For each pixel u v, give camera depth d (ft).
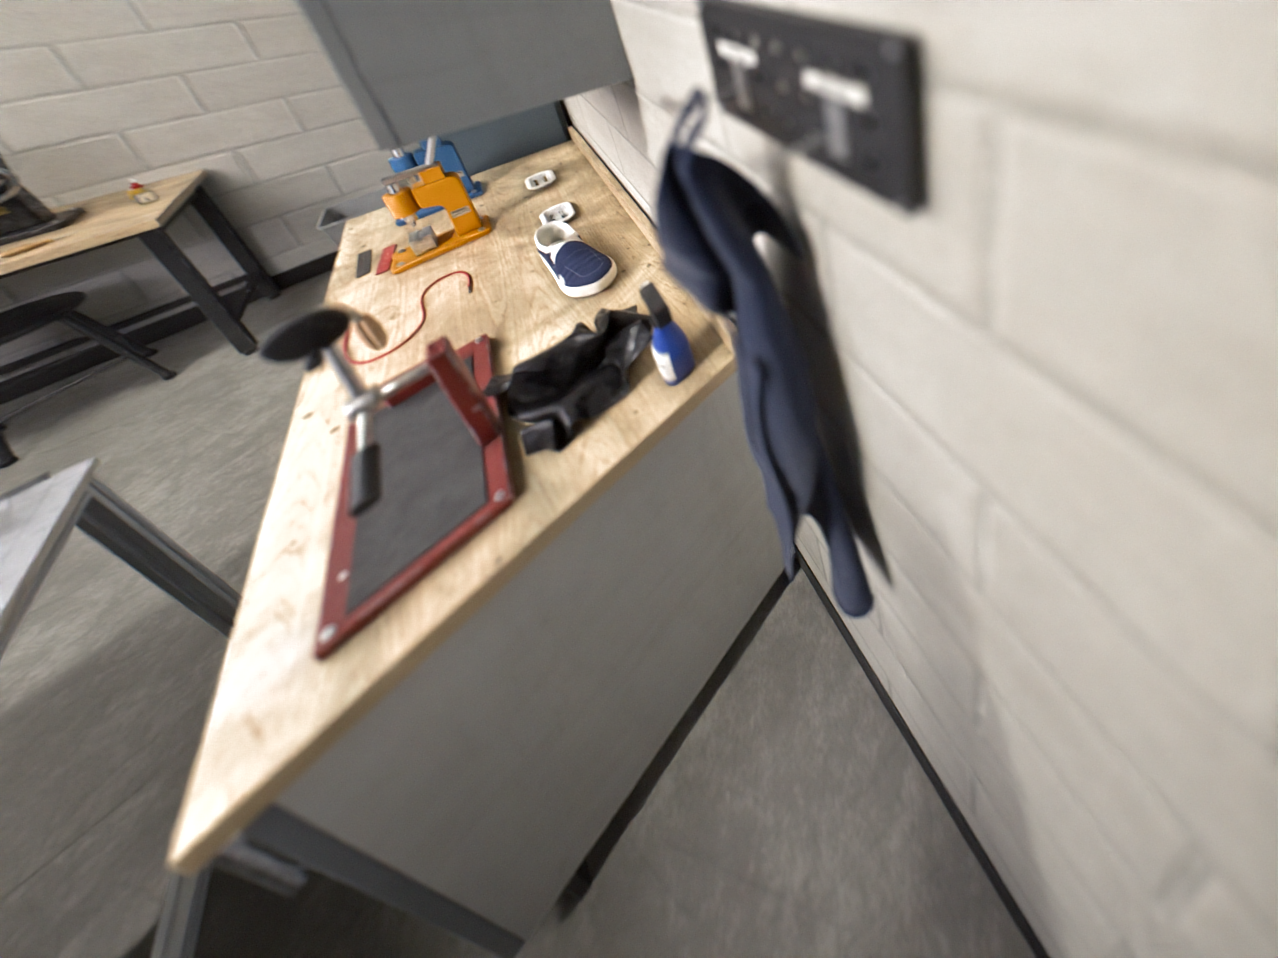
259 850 2.584
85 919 2.424
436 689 1.673
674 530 2.460
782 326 1.432
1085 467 0.895
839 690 3.014
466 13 1.955
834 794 2.656
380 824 1.607
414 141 1.895
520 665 1.910
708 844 2.531
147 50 5.625
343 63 1.704
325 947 2.324
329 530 1.917
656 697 2.574
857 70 0.917
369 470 1.625
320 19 1.642
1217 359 0.634
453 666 1.705
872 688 3.014
